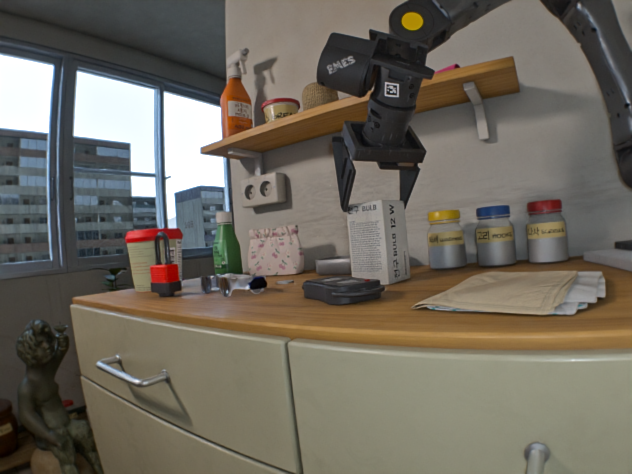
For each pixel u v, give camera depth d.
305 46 0.834
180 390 0.382
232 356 0.328
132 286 2.045
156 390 0.413
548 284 0.278
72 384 1.643
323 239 0.826
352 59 0.406
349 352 0.259
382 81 0.409
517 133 0.592
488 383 0.205
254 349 0.312
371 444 0.251
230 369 0.331
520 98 0.584
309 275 0.713
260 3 0.912
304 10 0.832
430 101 0.623
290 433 0.294
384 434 0.245
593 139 0.519
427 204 0.693
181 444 0.393
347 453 0.263
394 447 0.241
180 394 0.383
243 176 0.957
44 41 1.598
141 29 1.911
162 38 2.060
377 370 0.247
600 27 0.349
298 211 0.862
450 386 0.219
